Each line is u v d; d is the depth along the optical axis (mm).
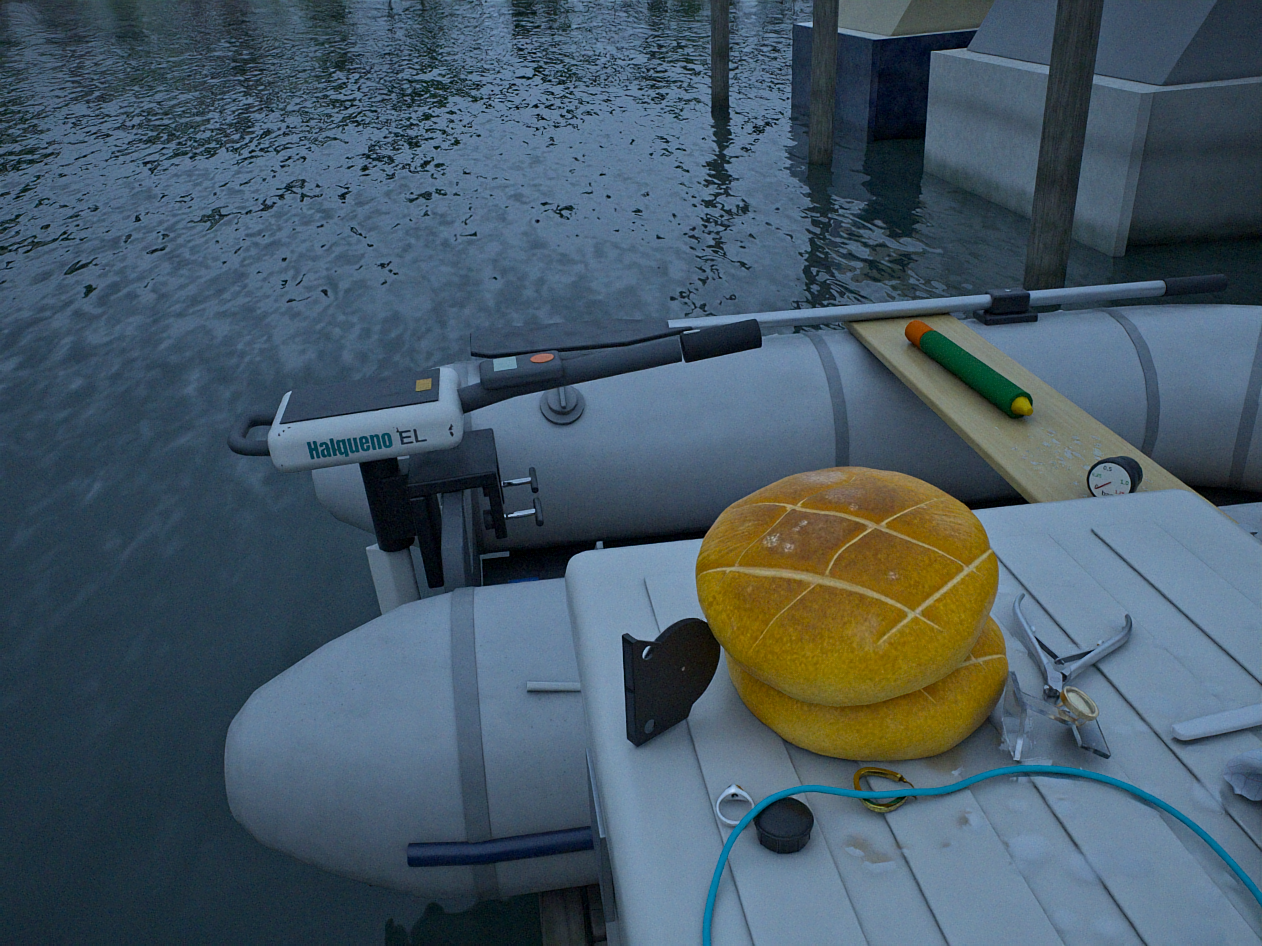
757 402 1792
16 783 2093
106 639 2533
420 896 1127
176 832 1959
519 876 1095
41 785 2085
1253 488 1936
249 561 2840
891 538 571
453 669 1084
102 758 2150
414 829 1056
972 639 554
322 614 2597
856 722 574
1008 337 1890
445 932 1737
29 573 2824
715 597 592
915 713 572
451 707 1063
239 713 1163
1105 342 1891
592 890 1231
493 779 1051
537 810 1060
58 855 1918
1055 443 1425
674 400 1781
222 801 2028
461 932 1736
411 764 1050
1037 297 1935
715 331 1447
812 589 561
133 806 2024
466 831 1057
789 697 593
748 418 1784
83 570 2829
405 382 1443
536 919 1754
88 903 1817
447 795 1049
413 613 1164
